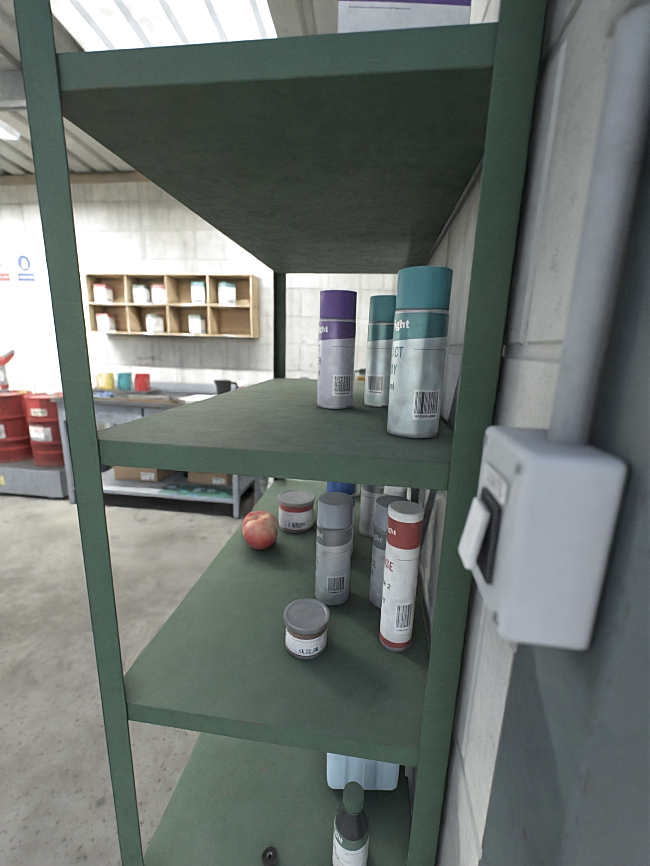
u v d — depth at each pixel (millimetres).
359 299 3099
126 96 354
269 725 481
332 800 712
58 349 403
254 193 574
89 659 1641
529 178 324
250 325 3064
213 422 533
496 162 314
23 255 3394
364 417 605
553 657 235
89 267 3341
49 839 1048
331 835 661
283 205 620
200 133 413
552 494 180
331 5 1663
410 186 532
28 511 3015
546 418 265
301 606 619
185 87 339
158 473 3282
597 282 184
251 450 403
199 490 3121
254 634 630
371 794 724
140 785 1182
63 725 1358
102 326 3290
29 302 3488
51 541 2581
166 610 1953
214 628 641
